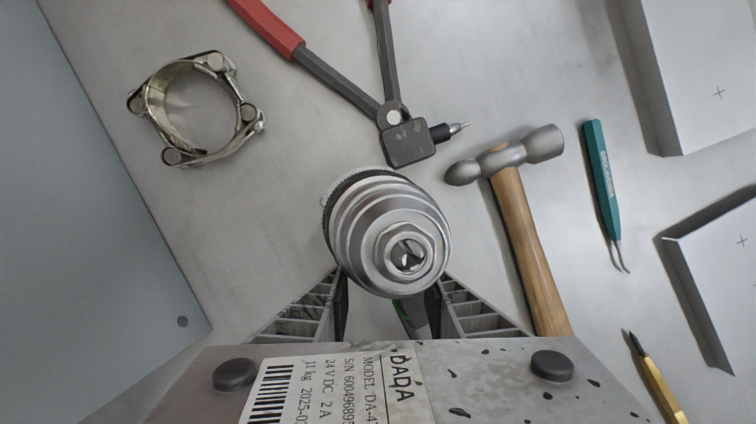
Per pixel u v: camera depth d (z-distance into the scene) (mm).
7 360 204
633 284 350
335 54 307
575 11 320
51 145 260
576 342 63
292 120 310
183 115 302
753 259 337
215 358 59
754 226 334
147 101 277
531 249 315
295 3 301
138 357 262
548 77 323
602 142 320
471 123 309
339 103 311
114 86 296
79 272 248
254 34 300
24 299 219
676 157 341
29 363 211
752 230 334
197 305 316
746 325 343
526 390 52
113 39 292
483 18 314
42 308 225
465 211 330
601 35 323
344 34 306
